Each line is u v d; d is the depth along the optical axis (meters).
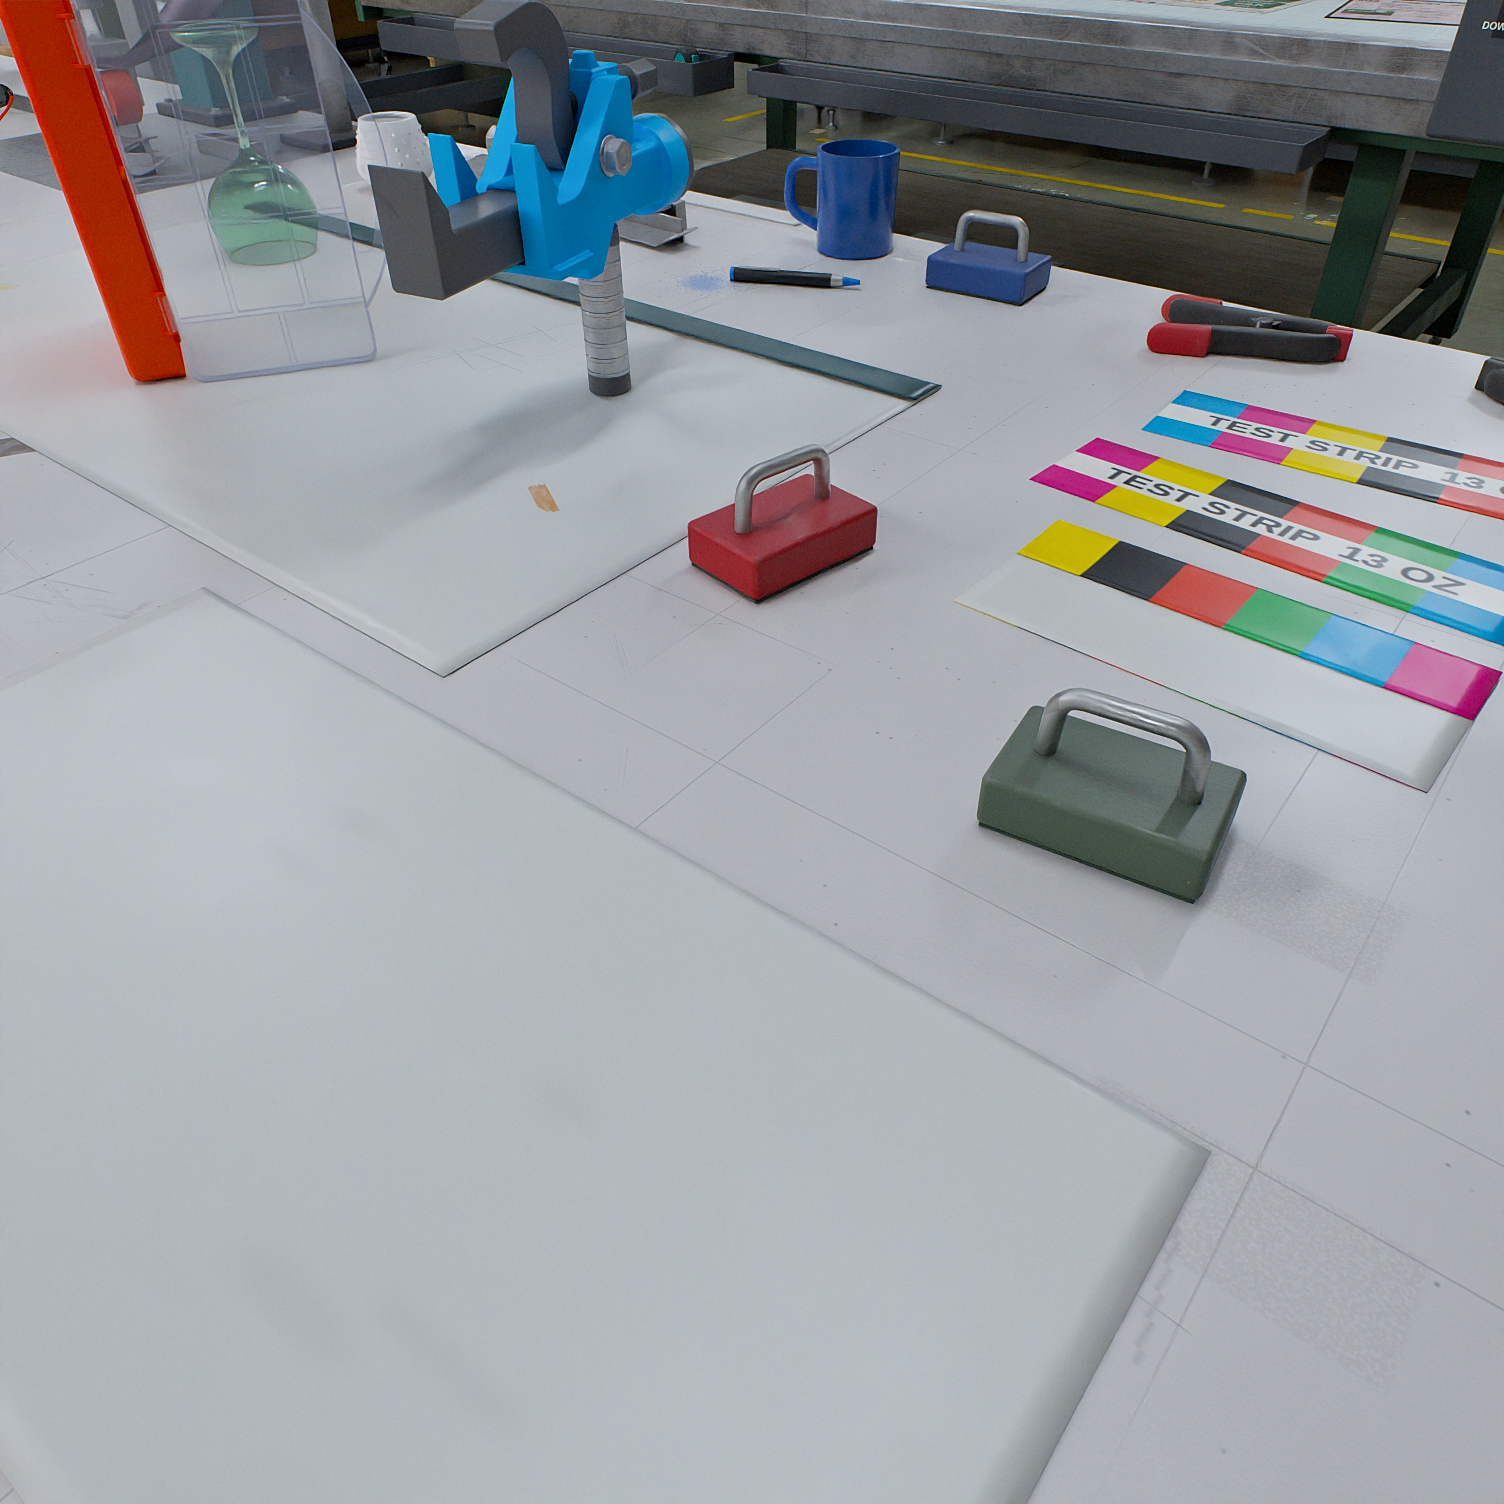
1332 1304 0.356
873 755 0.564
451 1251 0.371
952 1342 0.348
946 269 1.082
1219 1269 0.365
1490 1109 0.409
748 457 0.820
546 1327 0.352
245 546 0.727
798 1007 0.445
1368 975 0.456
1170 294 1.085
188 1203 0.384
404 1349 0.348
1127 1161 0.394
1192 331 0.952
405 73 5.179
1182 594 0.672
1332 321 2.240
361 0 3.239
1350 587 0.679
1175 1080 0.419
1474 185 2.972
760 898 0.491
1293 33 1.928
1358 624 0.643
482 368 0.954
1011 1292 0.359
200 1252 0.371
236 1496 0.318
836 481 0.792
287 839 0.520
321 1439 0.329
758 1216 0.379
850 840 0.518
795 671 0.619
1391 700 0.593
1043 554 0.709
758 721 0.585
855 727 0.581
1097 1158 0.395
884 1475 0.320
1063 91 2.189
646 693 0.604
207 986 0.455
